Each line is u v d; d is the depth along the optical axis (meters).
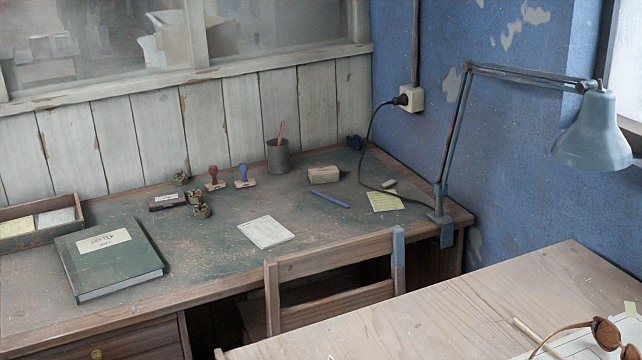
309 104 2.176
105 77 1.955
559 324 1.120
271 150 2.044
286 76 2.099
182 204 1.906
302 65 2.107
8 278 1.599
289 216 1.822
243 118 2.095
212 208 1.886
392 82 2.109
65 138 1.880
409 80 2.005
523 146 1.566
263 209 1.866
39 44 4.730
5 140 1.811
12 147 1.827
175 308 1.487
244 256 1.644
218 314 2.368
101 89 1.853
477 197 1.800
